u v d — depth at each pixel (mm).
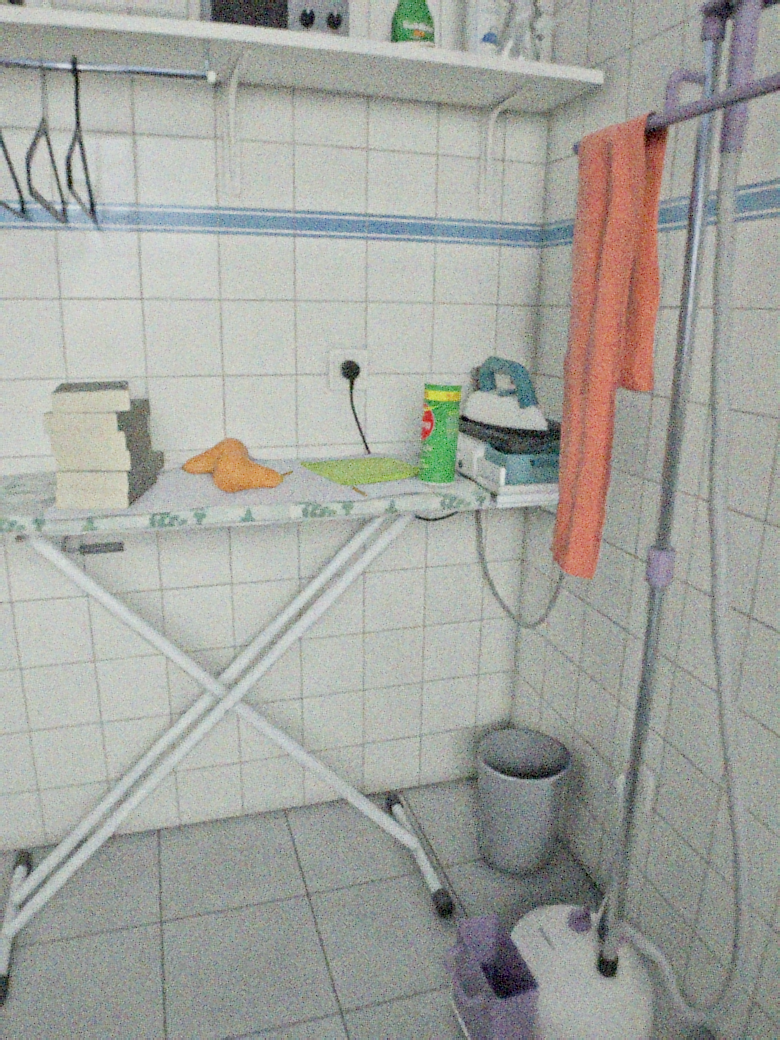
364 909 1530
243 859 1665
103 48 1188
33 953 1390
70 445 1110
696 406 1208
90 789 1680
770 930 1107
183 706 1694
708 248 1153
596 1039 1104
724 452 920
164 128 1378
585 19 1418
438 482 1337
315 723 1805
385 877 1621
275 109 1425
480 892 1581
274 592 1686
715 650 946
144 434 1261
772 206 1022
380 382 1631
